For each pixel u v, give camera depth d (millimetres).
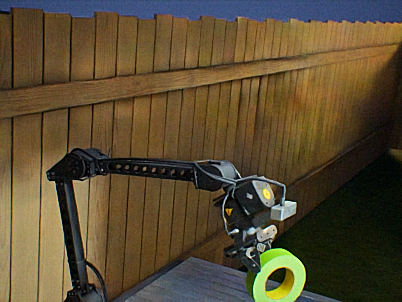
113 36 2520
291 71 4510
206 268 2322
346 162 6607
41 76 2191
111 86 2507
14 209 2199
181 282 2190
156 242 3189
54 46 2221
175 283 2178
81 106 2421
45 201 2339
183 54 3056
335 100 5733
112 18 2491
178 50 3005
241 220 1340
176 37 2965
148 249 3120
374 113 7389
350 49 5825
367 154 7496
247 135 3998
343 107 6043
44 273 2419
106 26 2466
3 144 2091
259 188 1312
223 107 3589
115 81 2525
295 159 5003
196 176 1377
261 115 4149
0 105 1994
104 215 2709
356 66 6177
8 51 2033
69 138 2393
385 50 7049
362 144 6957
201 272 2284
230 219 1352
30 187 2251
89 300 1650
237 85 3706
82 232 2588
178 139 3184
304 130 5067
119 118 2668
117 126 2666
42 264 2397
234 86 3670
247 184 1313
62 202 1647
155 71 2855
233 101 3699
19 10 2043
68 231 1660
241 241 1314
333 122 5822
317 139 5457
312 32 4759
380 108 7646
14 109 2052
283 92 4445
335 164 6045
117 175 2739
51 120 2281
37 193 2291
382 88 7514
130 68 2670
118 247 2863
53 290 2491
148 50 2769
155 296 2072
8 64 2043
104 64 2501
